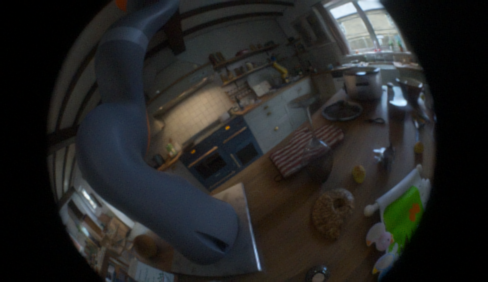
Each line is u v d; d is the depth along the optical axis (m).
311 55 1.937
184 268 0.171
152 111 1.262
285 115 1.857
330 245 0.119
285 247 0.170
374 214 0.095
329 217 0.161
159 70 1.294
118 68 0.102
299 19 1.235
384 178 0.124
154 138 1.755
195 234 0.183
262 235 0.222
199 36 1.536
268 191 0.336
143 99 0.201
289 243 0.174
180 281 0.133
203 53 1.677
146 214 0.132
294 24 1.421
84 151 0.057
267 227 0.235
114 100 0.139
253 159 1.831
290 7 1.245
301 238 0.170
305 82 1.851
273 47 1.917
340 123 0.383
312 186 0.264
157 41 1.013
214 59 1.594
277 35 1.991
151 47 1.041
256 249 0.190
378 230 0.060
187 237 0.172
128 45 0.091
